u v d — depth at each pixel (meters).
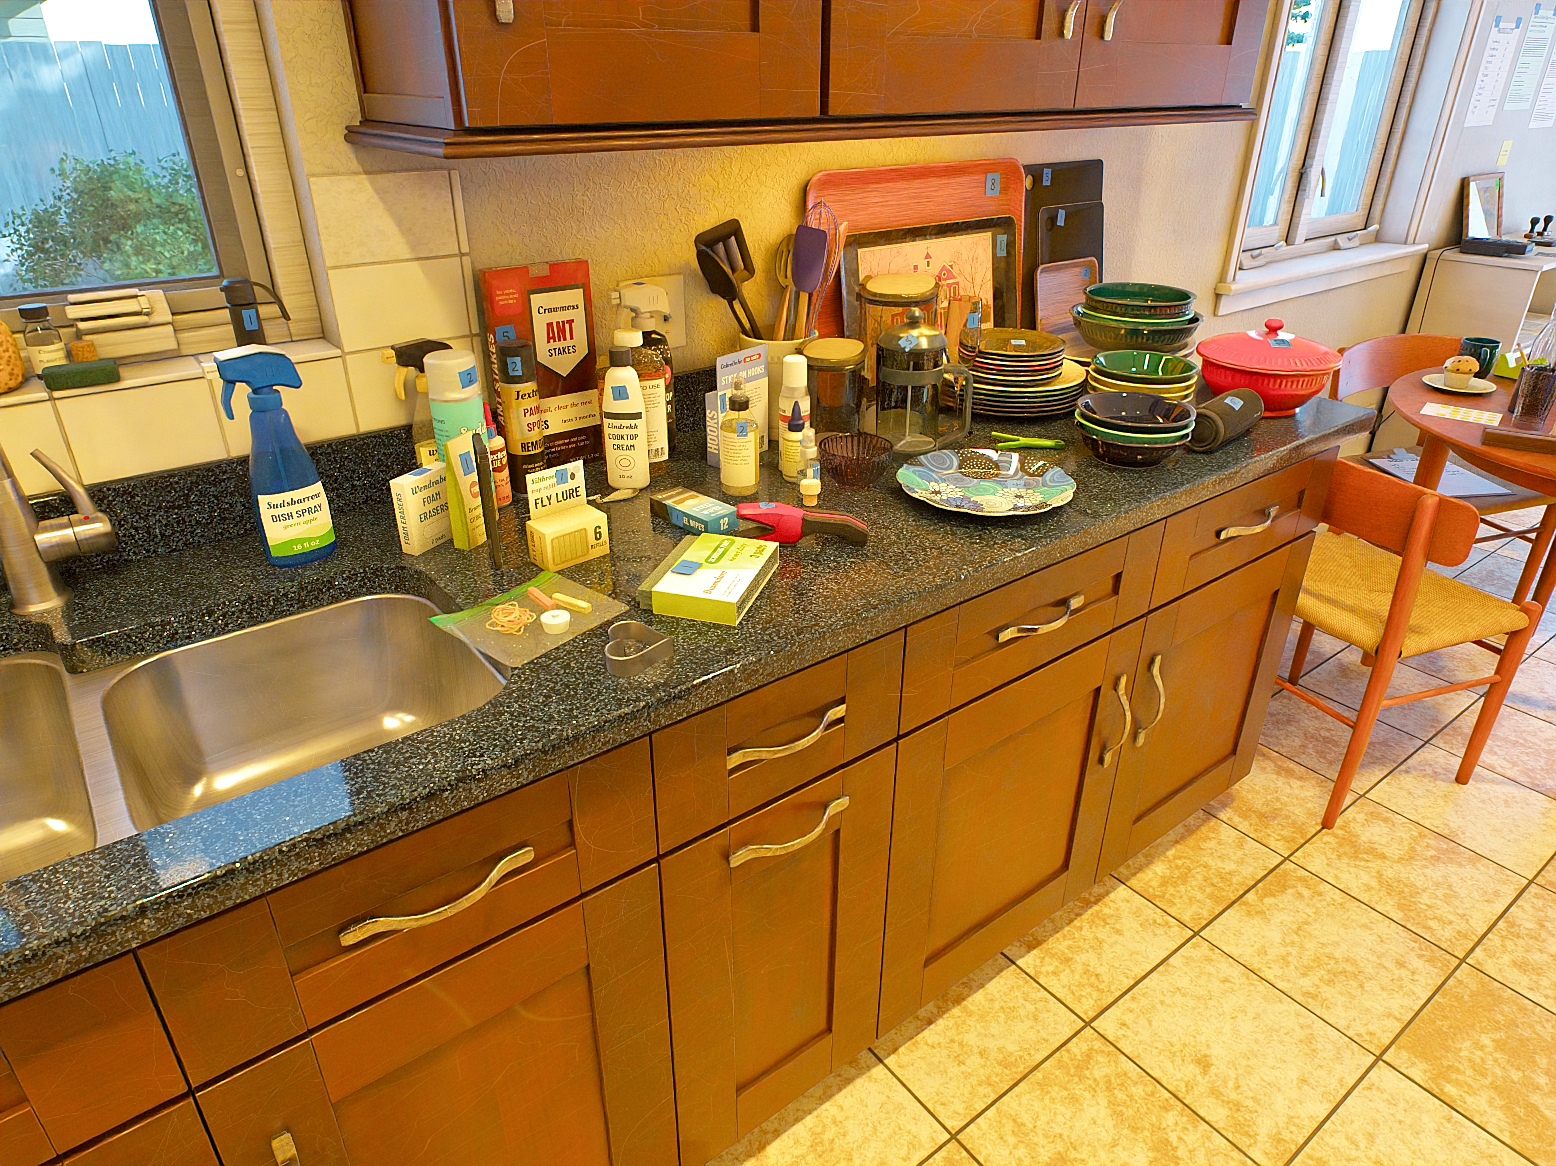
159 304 1.196
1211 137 2.257
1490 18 2.864
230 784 1.165
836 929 1.343
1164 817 1.909
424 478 1.206
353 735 1.246
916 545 1.249
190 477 1.212
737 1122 1.367
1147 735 1.724
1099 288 1.966
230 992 0.814
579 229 1.419
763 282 1.648
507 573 1.180
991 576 1.210
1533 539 2.735
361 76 1.167
